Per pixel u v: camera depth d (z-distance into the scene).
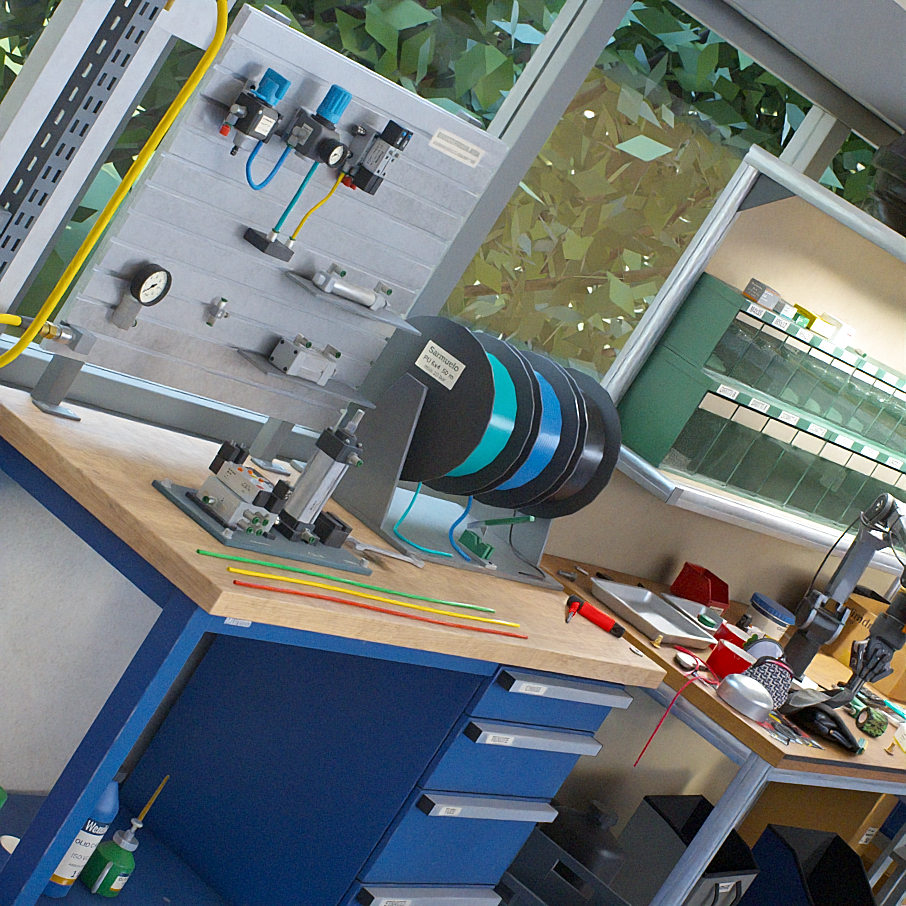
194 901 4.576
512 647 4.362
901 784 5.502
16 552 4.244
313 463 4.085
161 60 3.971
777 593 6.323
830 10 5.176
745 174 5.063
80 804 3.731
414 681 4.543
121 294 3.949
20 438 3.833
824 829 6.920
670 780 6.489
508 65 7.860
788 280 5.432
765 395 5.362
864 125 5.774
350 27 7.762
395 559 4.429
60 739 4.641
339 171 4.178
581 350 10.476
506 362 4.671
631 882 5.854
